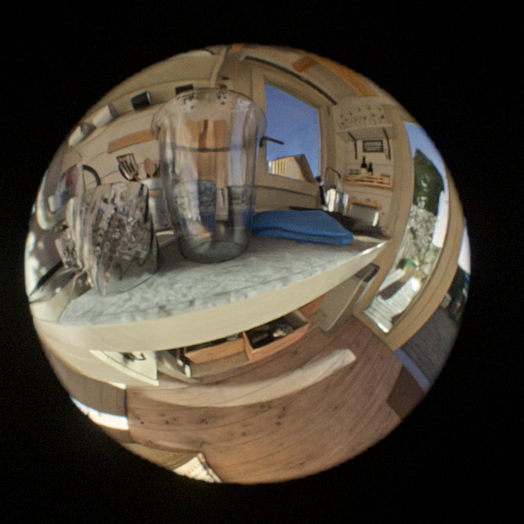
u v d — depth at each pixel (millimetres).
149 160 261
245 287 78
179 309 58
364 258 169
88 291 54
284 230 185
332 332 751
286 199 643
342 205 395
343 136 482
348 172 691
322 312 829
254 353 449
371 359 471
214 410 357
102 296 54
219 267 101
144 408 226
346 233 149
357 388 331
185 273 92
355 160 570
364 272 575
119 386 246
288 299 98
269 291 83
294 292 97
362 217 607
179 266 102
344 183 777
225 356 564
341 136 494
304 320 600
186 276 88
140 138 211
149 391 351
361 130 298
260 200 590
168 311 56
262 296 81
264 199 595
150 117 172
